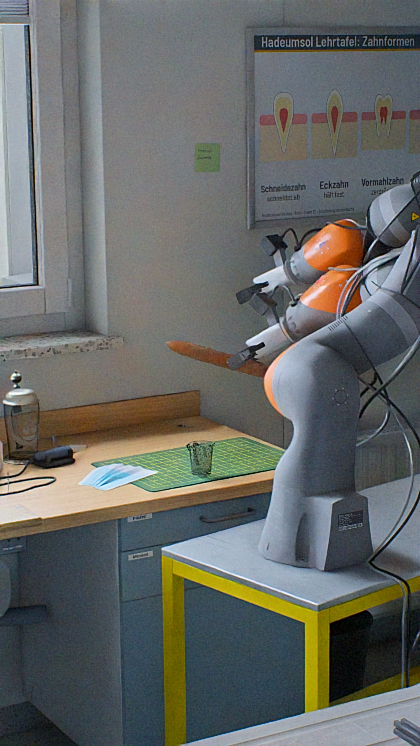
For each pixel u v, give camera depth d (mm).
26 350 3828
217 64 4004
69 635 3710
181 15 3926
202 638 3548
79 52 3934
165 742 3362
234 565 3154
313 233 4249
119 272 3966
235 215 4112
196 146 4014
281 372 3136
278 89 4104
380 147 4305
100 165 3901
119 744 3522
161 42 3911
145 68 3901
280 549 3160
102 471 3559
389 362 4463
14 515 3208
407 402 4523
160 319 4052
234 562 3173
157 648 3490
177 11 3919
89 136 3939
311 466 3117
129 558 3410
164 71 3930
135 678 3474
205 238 4078
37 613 3773
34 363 3889
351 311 3208
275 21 4069
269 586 3028
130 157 3924
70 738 4007
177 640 3296
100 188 3917
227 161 4070
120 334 3999
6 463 3686
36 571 3852
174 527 3456
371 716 2181
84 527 3557
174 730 3332
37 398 3698
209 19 3969
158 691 3512
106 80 3852
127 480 3513
